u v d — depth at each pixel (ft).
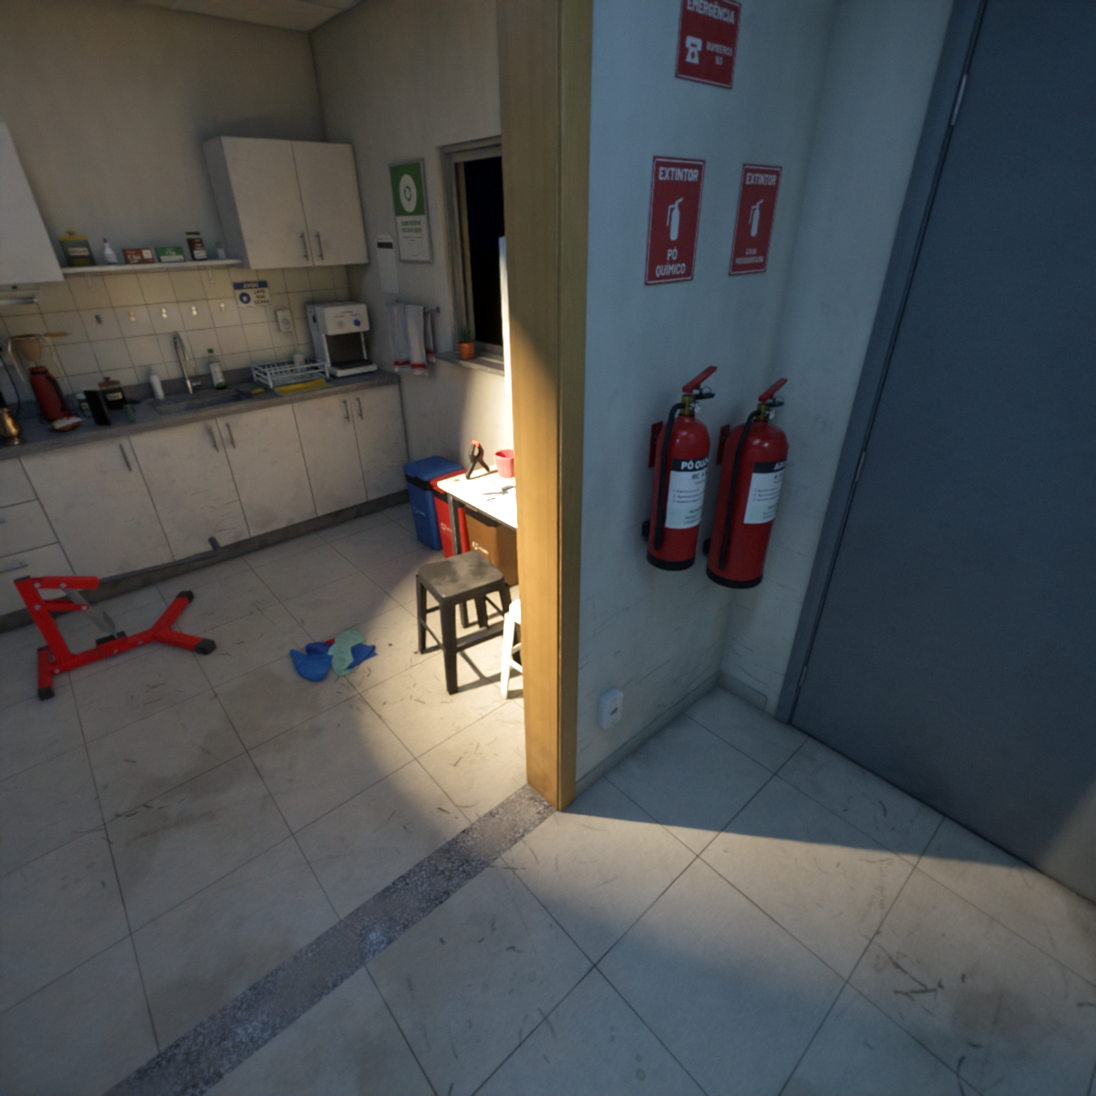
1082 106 3.736
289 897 5.470
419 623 8.278
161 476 9.661
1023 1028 4.483
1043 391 4.357
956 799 5.935
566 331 3.832
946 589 5.338
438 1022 4.589
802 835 5.935
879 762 6.465
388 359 11.913
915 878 5.526
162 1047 4.472
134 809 6.330
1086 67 3.668
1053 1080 4.208
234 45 9.551
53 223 8.908
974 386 4.668
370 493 12.377
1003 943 5.014
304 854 5.845
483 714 7.482
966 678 5.466
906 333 4.901
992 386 4.580
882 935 5.091
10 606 8.937
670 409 4.969
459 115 8.021
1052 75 3.789
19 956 5.052
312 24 9.719
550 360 3.958
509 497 7.421
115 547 9.591
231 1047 4.467
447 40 7.719
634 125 3.640
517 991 4.767
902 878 5.528
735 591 7.178
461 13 7.381
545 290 3.773
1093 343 4.067
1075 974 4.797
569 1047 4.435
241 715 7.535
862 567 5.868
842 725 6.667
